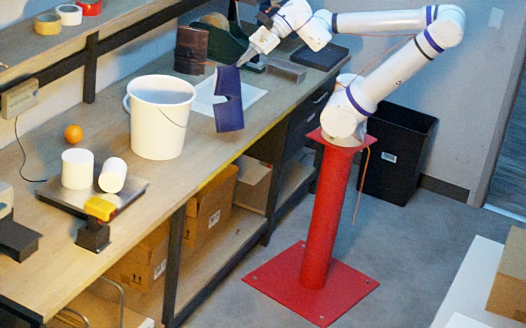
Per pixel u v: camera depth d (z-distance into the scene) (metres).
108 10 3.431
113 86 4.021
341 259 4.644
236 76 3.598
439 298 4.455
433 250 4.839
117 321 3.605
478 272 3.368
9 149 3.402
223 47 4.405
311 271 4.313
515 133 6.348
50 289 2.703
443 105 5.152
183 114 3.430
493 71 4.928
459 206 5.302
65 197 3.064
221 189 4.260
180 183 3.368
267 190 4.804
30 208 3.072
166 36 4.405
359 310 4.283
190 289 3.957
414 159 5.016
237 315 4.122
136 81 3.507
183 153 3.573
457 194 5.341
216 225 4.392
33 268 2.780
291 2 3.582
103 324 3.575
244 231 4.427
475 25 4.866
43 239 2.925
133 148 3.518
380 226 4.981
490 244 3.557
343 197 4.129
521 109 6.757
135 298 3.842
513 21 4.756
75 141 3.484
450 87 5.087
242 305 4.193
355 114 3.648
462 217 5.193
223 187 4.273
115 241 2.979
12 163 3.315
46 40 3.095
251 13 5.315
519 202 5.451
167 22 4.363
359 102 3.619
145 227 3.079
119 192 3.144
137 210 3.164
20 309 2.629
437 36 3.400
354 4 5.145
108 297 3.819
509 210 5.345
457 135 5.189
